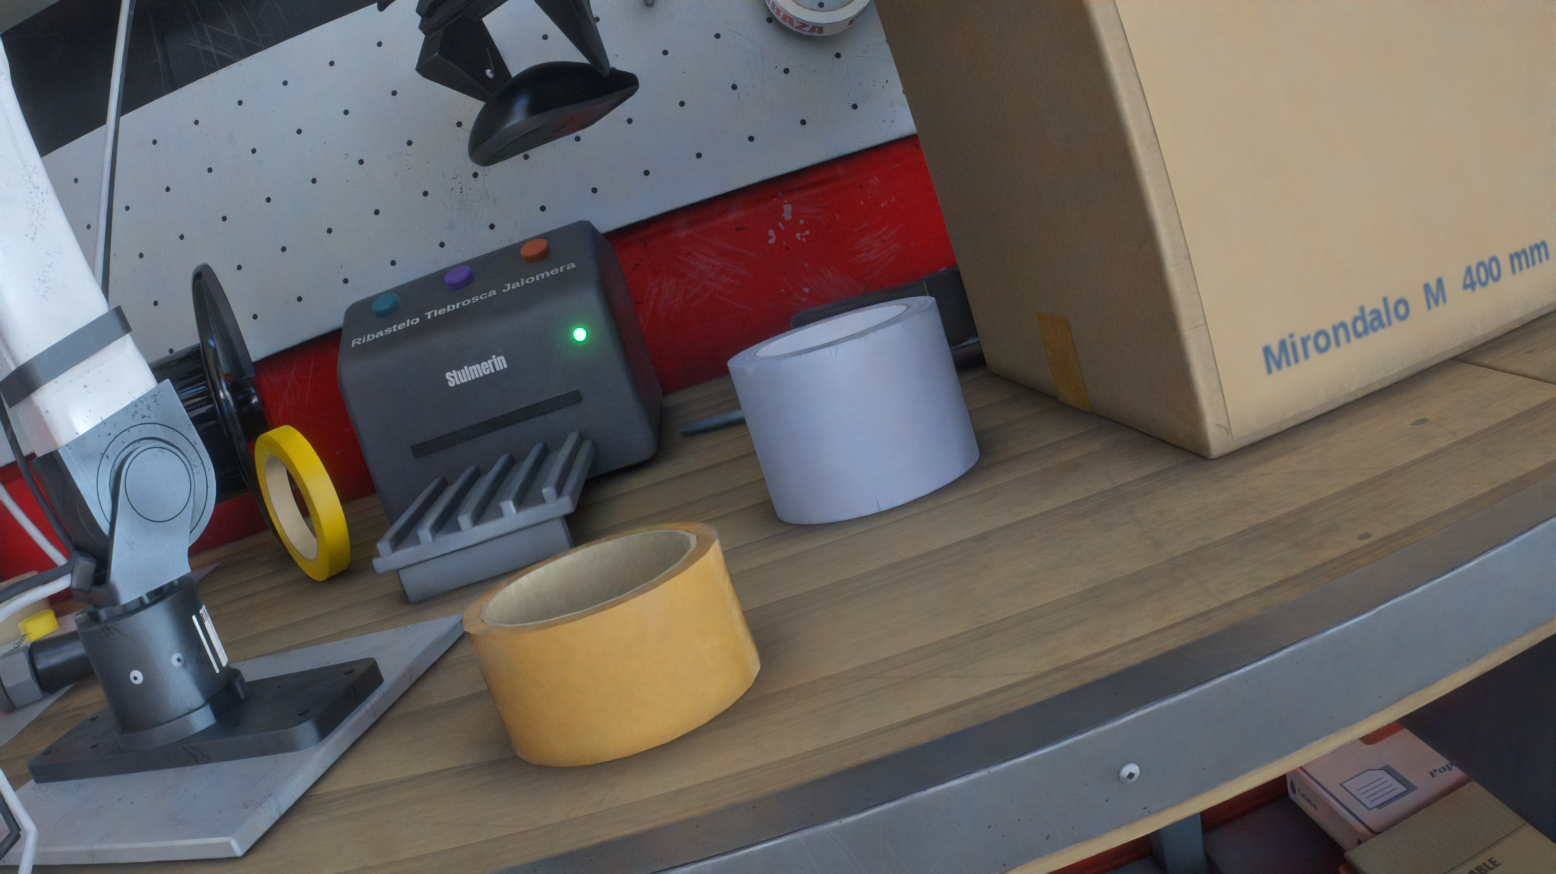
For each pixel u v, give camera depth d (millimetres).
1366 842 987
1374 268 450
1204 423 451
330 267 1068
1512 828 897
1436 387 435
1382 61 437
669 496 708
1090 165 477
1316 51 434
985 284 695
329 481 752
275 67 1033
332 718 449
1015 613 381
